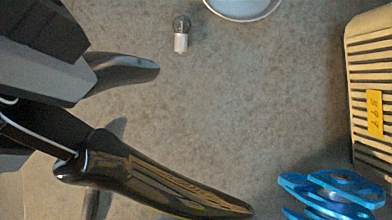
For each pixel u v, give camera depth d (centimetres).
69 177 6.2
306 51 44.0
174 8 42.6
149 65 14.4
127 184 7.3
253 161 44.7
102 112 43.1
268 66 43.8
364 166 38.4
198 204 9.4
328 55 44.2
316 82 44.4
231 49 43.4
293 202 45.5
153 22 42.6
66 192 43.6
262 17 40.3
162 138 43.8
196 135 44.0
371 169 36.8
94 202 42.9
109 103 43.0
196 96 43.6
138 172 7.6
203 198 9.7
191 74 43.4
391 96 31.5
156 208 8.4
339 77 44.5
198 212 9.5
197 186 9.8
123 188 7.3
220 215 10.6
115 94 43.0
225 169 44.6
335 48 44.2
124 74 11.3
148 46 42.8
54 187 43.4
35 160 43.0
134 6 42.3
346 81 43.7
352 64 39.4
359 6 43.9
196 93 43.6
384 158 33.9
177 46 41.4
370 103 35.5
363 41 36.1
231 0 42.8
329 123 44.9
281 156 44.9
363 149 38.3
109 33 42.4
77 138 6.5
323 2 43.6
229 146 44.4
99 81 9.1
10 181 127.0
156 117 43.5
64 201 43.7
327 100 44.7
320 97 44.6
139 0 42.2
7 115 5.2
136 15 42.4
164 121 43.6
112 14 42.2
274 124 44.5
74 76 5.5
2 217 127.9
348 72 39.9
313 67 44.2
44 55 5.2
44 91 5.3
